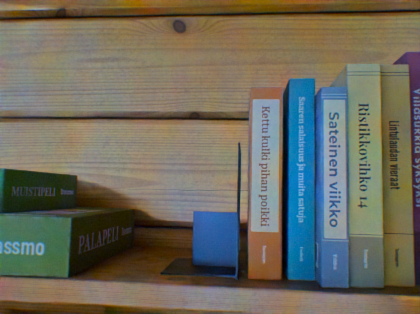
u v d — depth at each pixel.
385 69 0.373
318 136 0.368
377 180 0.352
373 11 0.590
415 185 0.369
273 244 0.371
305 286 0.346
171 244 0.573
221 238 0.423
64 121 0.611
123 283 0.345
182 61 0.599
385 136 0.367
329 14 0.591
